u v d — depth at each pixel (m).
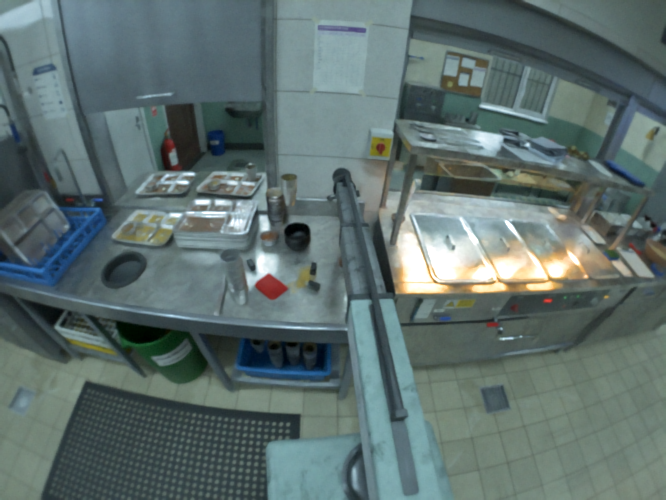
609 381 1.510
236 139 4.211
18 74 0.827
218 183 1.584
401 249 1.267
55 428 1.012
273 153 1.228
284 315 0.965
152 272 1.050
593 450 1.129
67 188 1.300
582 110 3.760
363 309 0.544
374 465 0.321
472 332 1.335
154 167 2.757
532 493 1.006
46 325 1.139
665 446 0.992
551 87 3.624
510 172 3.712
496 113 3.946
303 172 1.329
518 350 1.603
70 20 0.732
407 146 1.011
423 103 3.547
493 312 1.222
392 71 1.035
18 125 0.948
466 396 1.537
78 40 0.798
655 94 1.013
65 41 0.784
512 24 0.932
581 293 1.185
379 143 1.160
